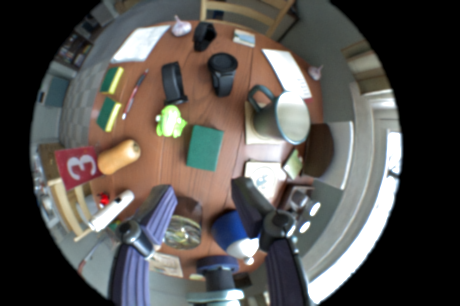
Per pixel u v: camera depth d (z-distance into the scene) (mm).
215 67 126
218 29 186
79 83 585
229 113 216
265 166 224
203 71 201
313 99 234
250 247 147
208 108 211
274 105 124
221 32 189
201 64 198
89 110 746
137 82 177
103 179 198
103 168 146
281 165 239
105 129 169
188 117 209
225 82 146
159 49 180
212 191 229
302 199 203
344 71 119
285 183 247
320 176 175
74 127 699
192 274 269
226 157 224
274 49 207
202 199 228
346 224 87
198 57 195
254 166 221
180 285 341
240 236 167
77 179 92
